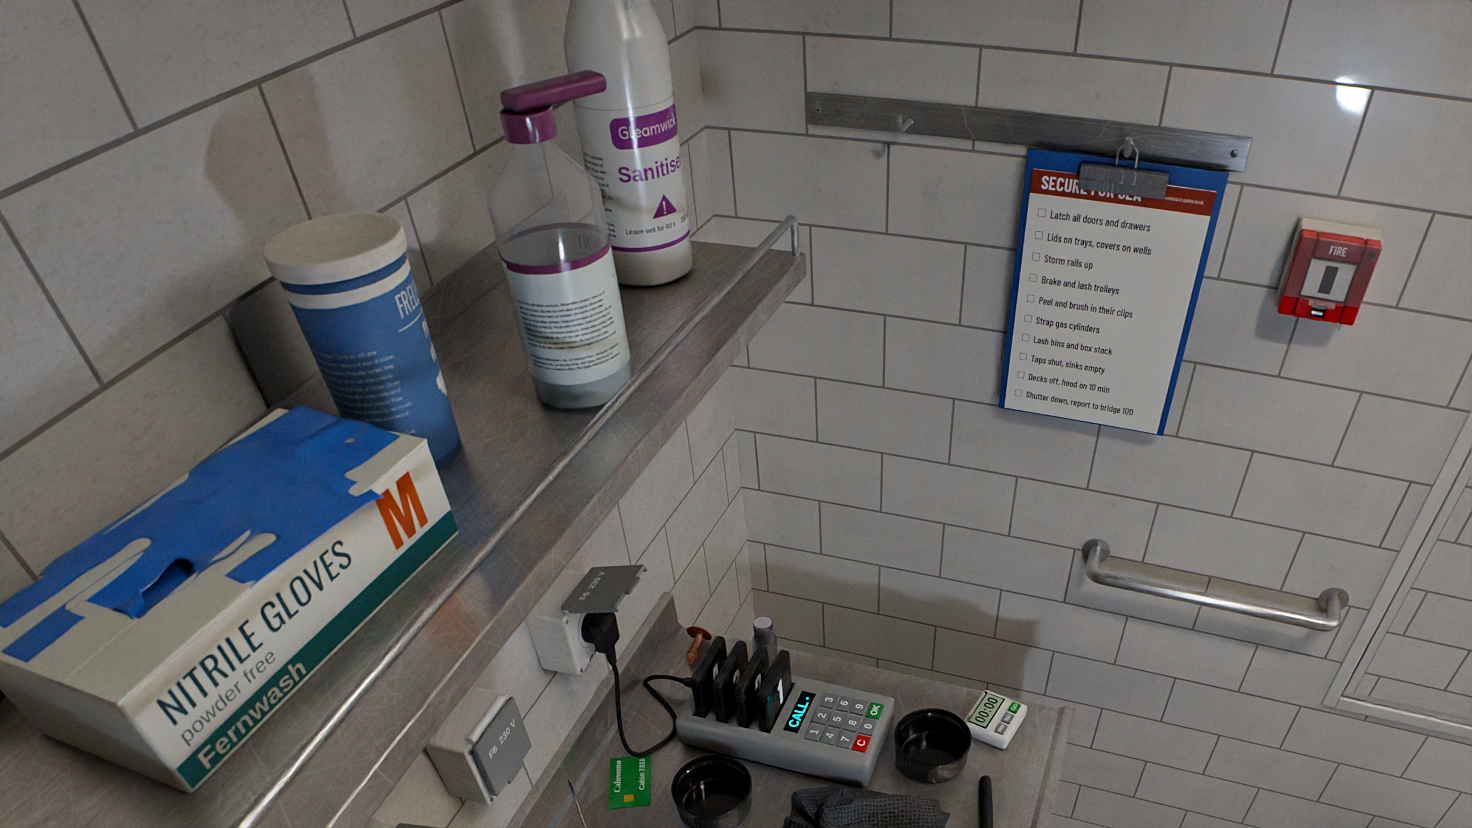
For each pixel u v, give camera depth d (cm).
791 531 159.4
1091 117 100.9
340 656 54.0
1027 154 103.7
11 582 51.4
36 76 45.8
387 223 56.9
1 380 48.2
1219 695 156.9
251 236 60.3
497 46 77.0
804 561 163.5
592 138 74.8
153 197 53.4
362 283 54.8
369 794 48.8
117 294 53.0
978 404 131.7
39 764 49.1
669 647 138.2
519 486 64.4
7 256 46.9
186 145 54.4
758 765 124.1
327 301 54.8
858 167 112.5
